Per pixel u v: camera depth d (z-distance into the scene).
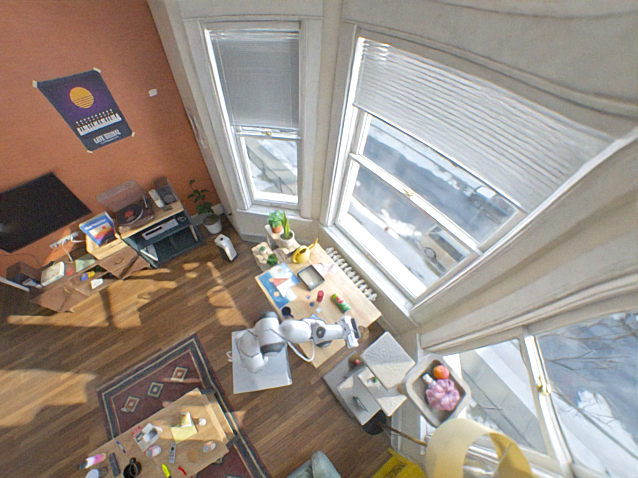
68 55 1.190
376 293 2.164
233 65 1.250
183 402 1.559
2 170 1.350
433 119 0.927
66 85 1.281
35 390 1.790
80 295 2.172
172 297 2.496
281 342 0.964
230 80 1.333
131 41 1.340
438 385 0.939
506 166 0.777
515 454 0.642
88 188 1.883
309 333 1.078
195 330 2.298
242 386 1.387
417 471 1.243
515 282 0.906
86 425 1.679
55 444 1.571
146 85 1.623
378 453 1.723
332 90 1.299
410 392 0.935
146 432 1.342
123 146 1.851
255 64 1.234
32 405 1.717
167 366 2.066
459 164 0.932
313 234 2.665
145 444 1.362
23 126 1.276
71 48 1.177
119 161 1.919
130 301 2.435
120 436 1.370
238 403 1.931
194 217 3.002
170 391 1.938
